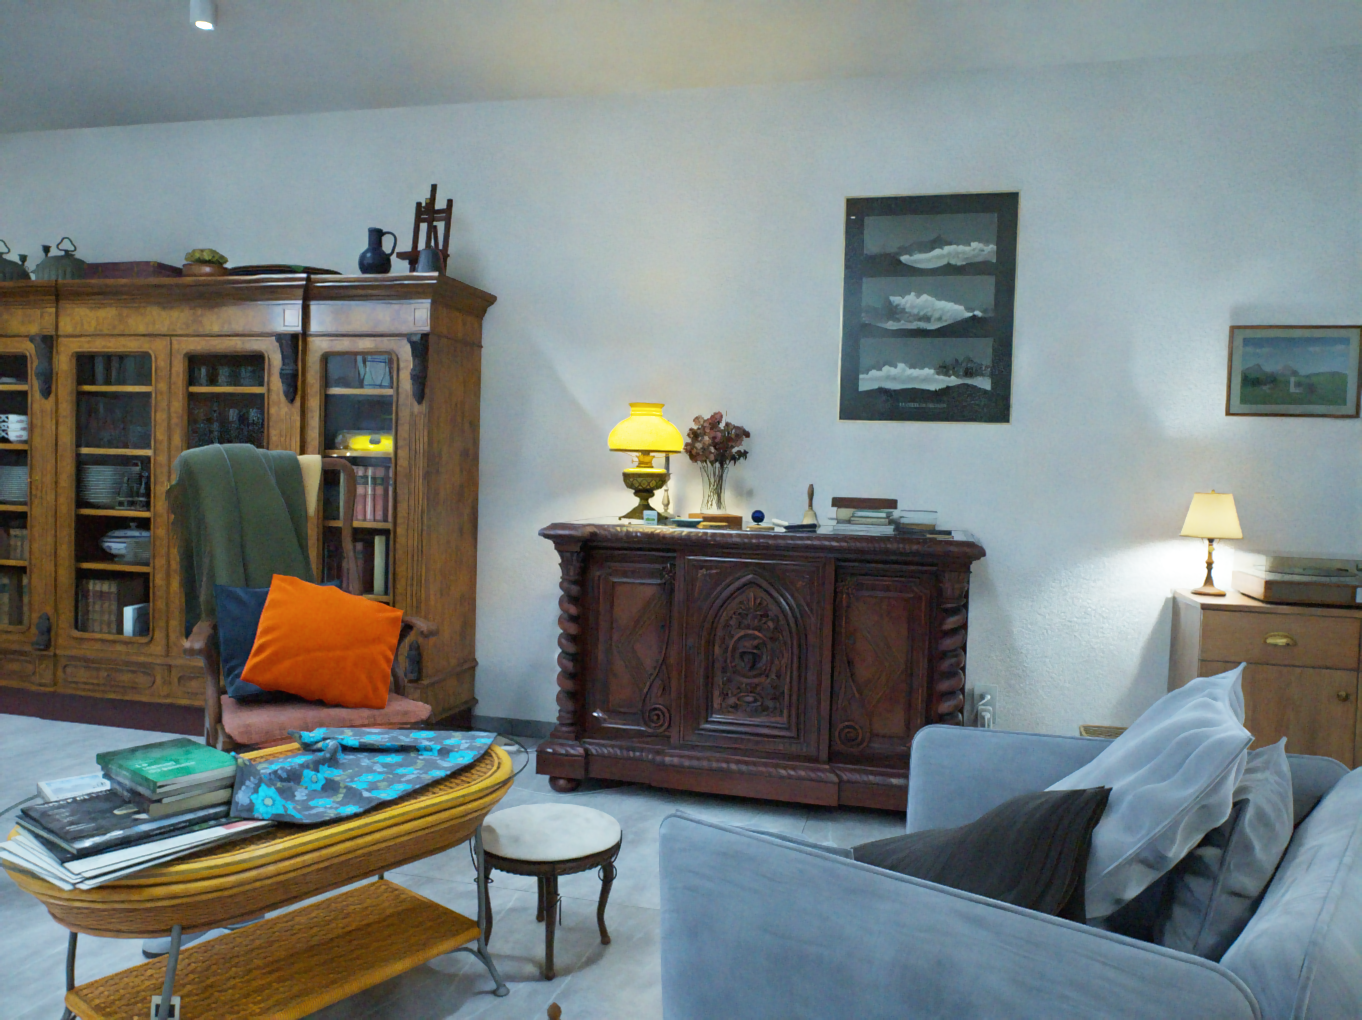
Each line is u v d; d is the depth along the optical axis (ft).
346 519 10.884
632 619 11.606
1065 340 12.036
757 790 10.857
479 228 13.843
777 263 12.853
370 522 12.878
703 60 12.159
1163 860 4.334
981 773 6.553
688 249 13.132
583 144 13.443
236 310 13.050
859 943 3.911
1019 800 4.865
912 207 12.380
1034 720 12.245
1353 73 11.221
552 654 13.757
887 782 10.603
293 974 6.384
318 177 14.430
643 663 11.602
